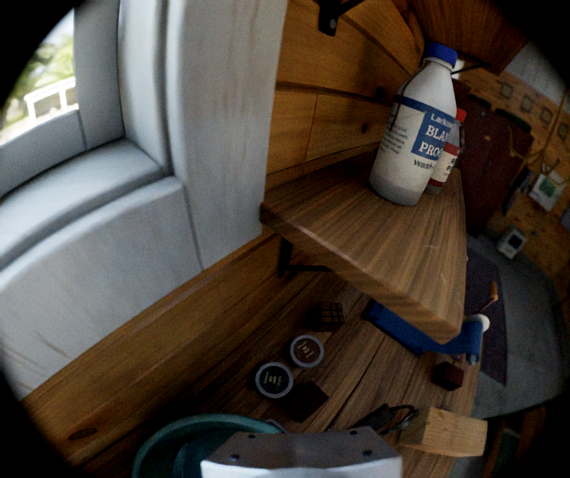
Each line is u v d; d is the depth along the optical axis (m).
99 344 0.120
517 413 0.615
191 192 0.118
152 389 0.213
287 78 0.141
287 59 0.128
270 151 0.179
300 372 0.429
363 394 0.399
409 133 0.170
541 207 1.982
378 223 0.184
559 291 1.760
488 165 2.141
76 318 0.082
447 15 0.154
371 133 0.344
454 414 0.281
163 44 0.065
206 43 0.069
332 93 0.201
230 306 0.275
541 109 1.345
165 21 0.056
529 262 2.430
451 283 0.141
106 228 0.083
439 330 0.118
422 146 0.170
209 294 0.221
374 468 0.069
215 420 0.203
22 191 0.074
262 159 0.152
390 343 0.503
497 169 2.090
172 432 0.181
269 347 0.465
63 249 0.065
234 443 0.110
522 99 1.519
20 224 0.054
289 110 0.166
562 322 1.418
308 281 0.516
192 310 0.209
